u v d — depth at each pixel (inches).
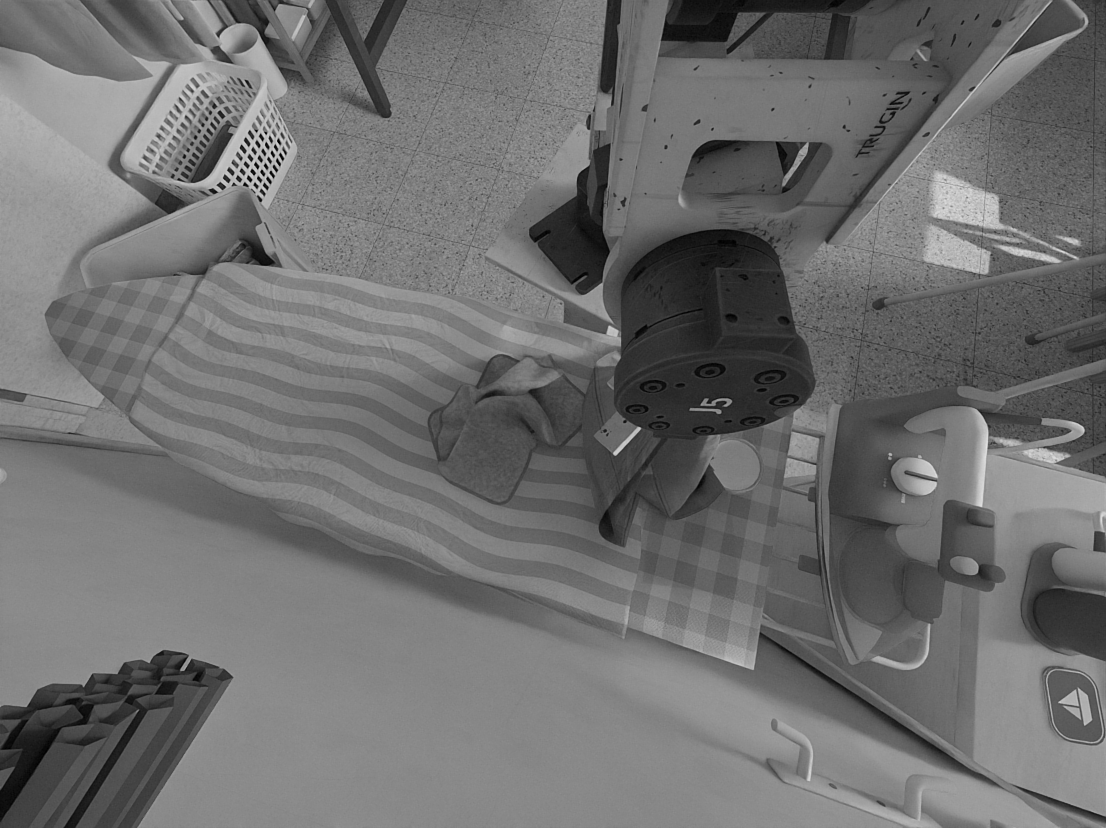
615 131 4.23
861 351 57.13
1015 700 18.29
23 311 48.37
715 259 4.62
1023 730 18.02
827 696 23.96
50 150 46.56
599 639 21.55
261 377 21.77
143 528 18.04
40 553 13.27
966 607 19.74
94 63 41.31
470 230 63.79
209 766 7.41
